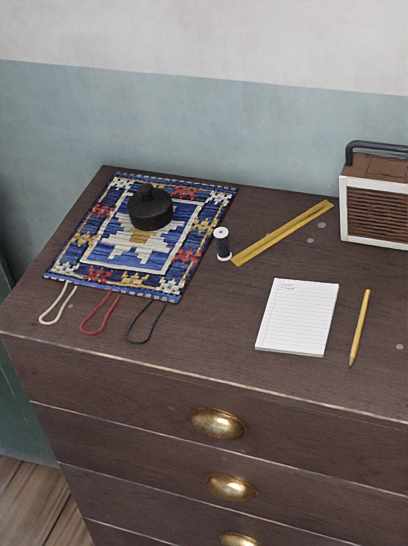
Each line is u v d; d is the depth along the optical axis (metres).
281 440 1.357
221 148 1.568
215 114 1.518
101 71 1.545
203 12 1.381
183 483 1.580
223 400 1.338
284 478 1.435
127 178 1.663
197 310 1.393
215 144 1.567
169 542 1.785
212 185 1.613
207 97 1.498
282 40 1.364
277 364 1.292
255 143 1.531
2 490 2.292
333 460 1.343
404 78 1.333
